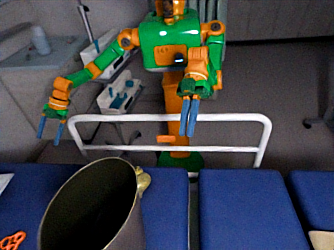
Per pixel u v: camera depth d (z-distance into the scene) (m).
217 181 0.823
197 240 0.823
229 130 1.971
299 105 2.156
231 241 0.656
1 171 0.963
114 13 1.857
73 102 1.628
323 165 1.591
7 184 0.904
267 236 0.657
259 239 0.653
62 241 0.508
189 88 0.518
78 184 0.567
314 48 3.137
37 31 1.636
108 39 1.134
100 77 1.075
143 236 0.613
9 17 1.641
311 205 0.721
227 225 0.693
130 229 0.480
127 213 0.661
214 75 0.687
